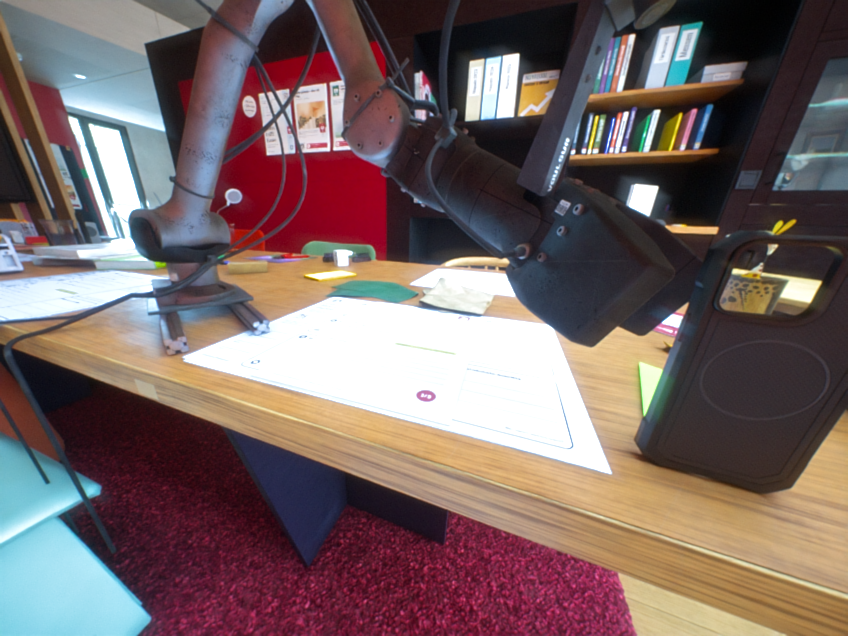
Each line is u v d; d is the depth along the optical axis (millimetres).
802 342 140
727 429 164
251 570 717
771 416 154
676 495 167
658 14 144
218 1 2734
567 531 163
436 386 268
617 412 241
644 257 136
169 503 877
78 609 499
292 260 1060
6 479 472
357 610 648
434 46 1750
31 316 417
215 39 296
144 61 3012
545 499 162
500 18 1496
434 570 726
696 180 1666
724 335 151
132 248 900
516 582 708
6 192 2196
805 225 1342
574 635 620
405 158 275
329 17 257
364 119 262
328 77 1893
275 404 238
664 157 1641
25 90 2223
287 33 1900
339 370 291
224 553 749
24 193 2274
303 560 703
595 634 624
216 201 2595
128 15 2754
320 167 2121
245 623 621
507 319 472
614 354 353
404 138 273
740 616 142
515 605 666
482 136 1928
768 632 645
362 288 637
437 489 189
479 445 201
